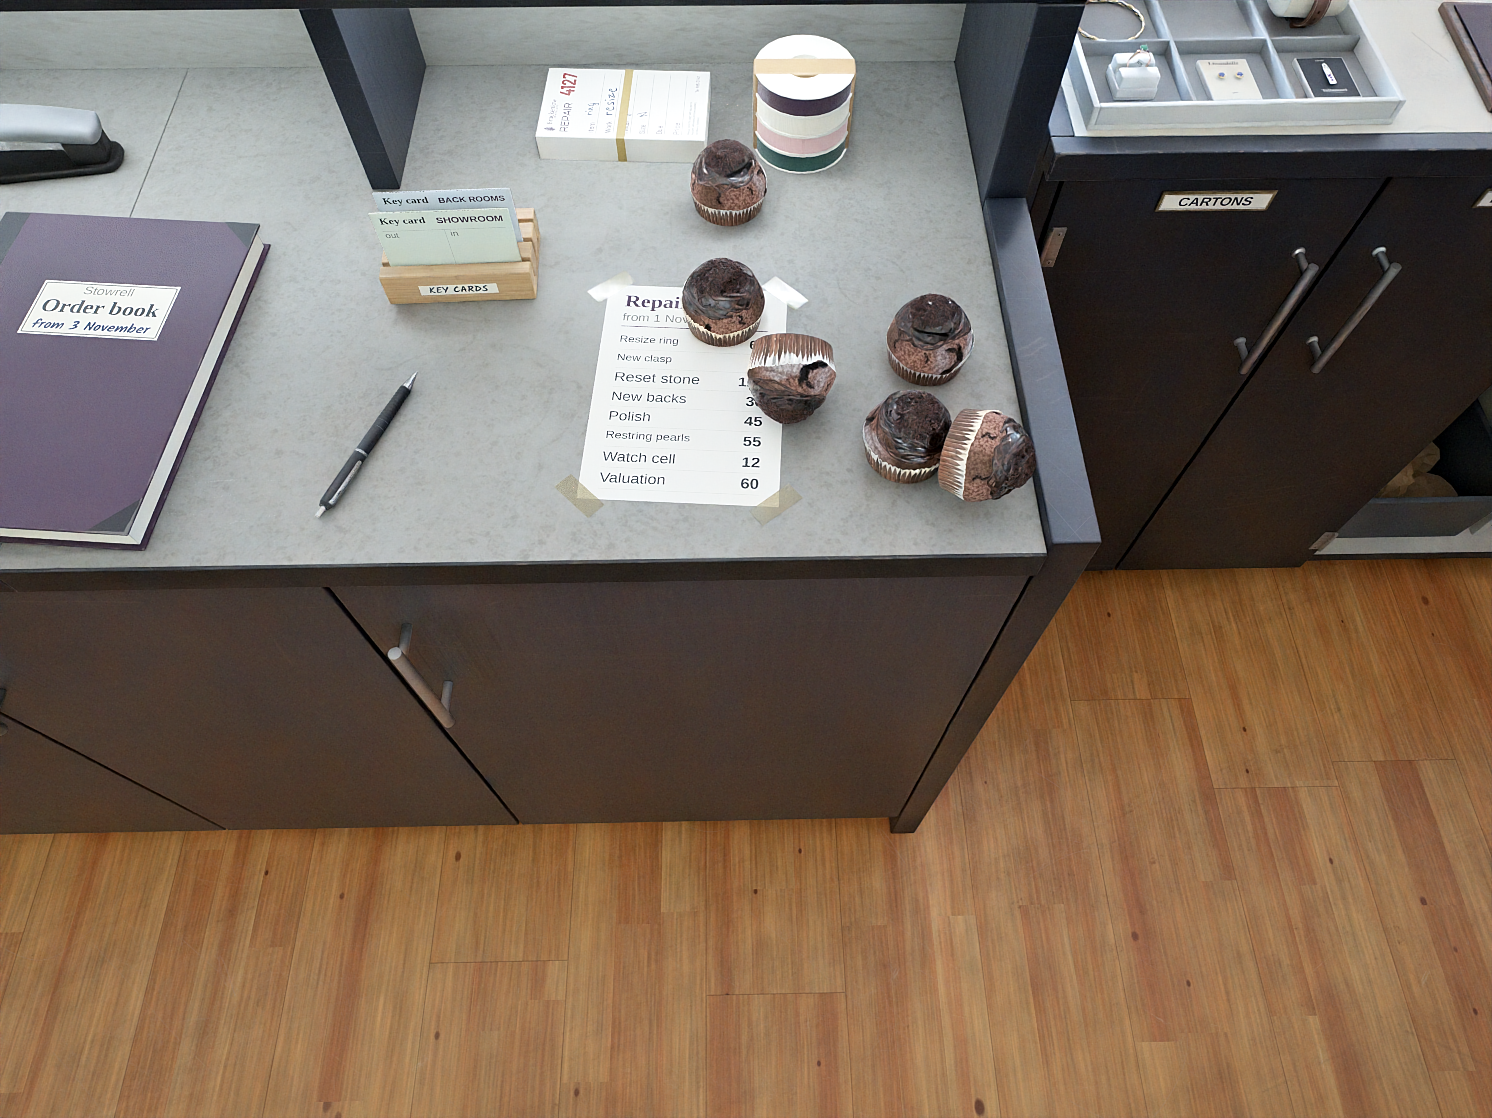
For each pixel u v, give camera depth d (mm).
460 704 951
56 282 787
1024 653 864
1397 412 1204
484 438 746
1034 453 684
